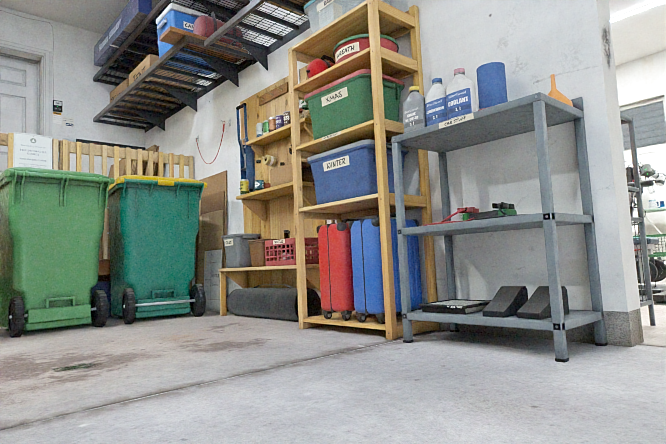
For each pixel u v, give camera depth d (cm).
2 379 170.8
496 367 152.1
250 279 368.1
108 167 520.6
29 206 300.7
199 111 446.5
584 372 141.3
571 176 191.7
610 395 117.9
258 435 100.9
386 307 215.7
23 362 202.8
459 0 233.8
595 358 159.1
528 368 149.0
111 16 495.1
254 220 366.0
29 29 483.7
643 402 111.6
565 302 175.3
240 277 365.9
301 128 317.1
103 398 137.3
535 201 202.5
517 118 183.7
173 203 359.7
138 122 524.9
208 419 113.2
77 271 319.1
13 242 299.0
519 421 102.2
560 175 195.0
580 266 188.3
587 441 90.1
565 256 192.6
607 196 181.7
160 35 348.0
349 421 106.9
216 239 402.8
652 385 125.1
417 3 253.4
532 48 205.3
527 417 104.5
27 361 204.7
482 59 223.3
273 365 170.7
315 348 201.0
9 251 304.8
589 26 188.3
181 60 379.5
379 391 130.3
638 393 118.7
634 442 88.8
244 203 342.4
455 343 197.6
